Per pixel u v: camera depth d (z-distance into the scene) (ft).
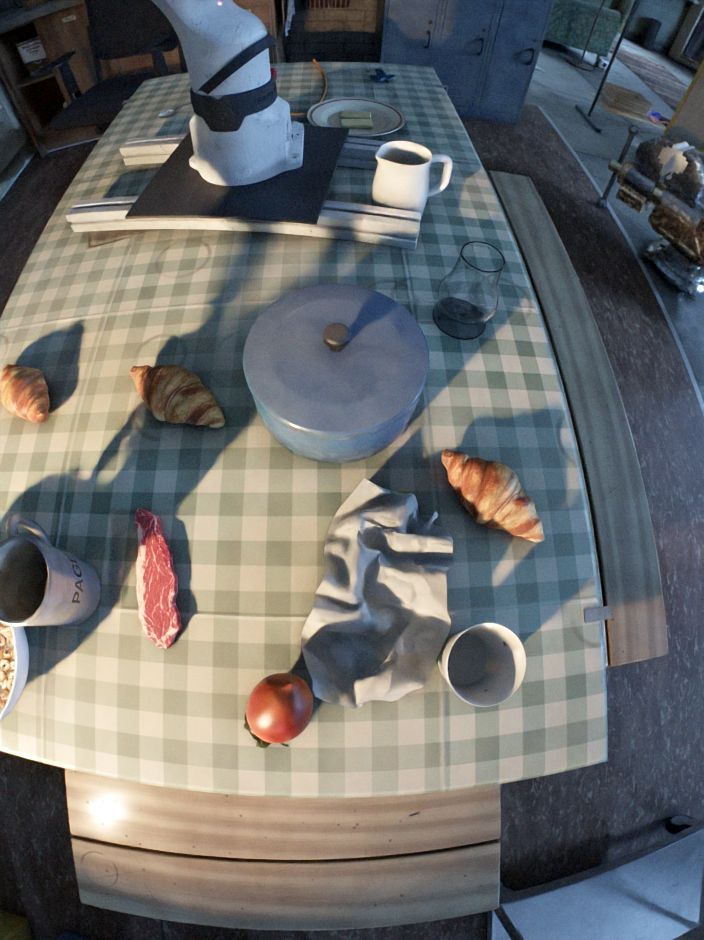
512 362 1.606
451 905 1.621
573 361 2.787
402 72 2.665
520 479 1.438
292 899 1.651
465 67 5.618
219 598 1.299
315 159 1.862
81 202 1.826
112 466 1.449
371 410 1.236
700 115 4.738
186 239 1.853
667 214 4.624
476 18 4.677
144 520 1.350
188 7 1.007
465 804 1.846
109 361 1.606
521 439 1.491
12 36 4.260
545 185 5.842
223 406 1.529
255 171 1.738
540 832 2.869
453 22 4.809
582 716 1.155
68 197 2.055
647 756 3.050
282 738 1.005
